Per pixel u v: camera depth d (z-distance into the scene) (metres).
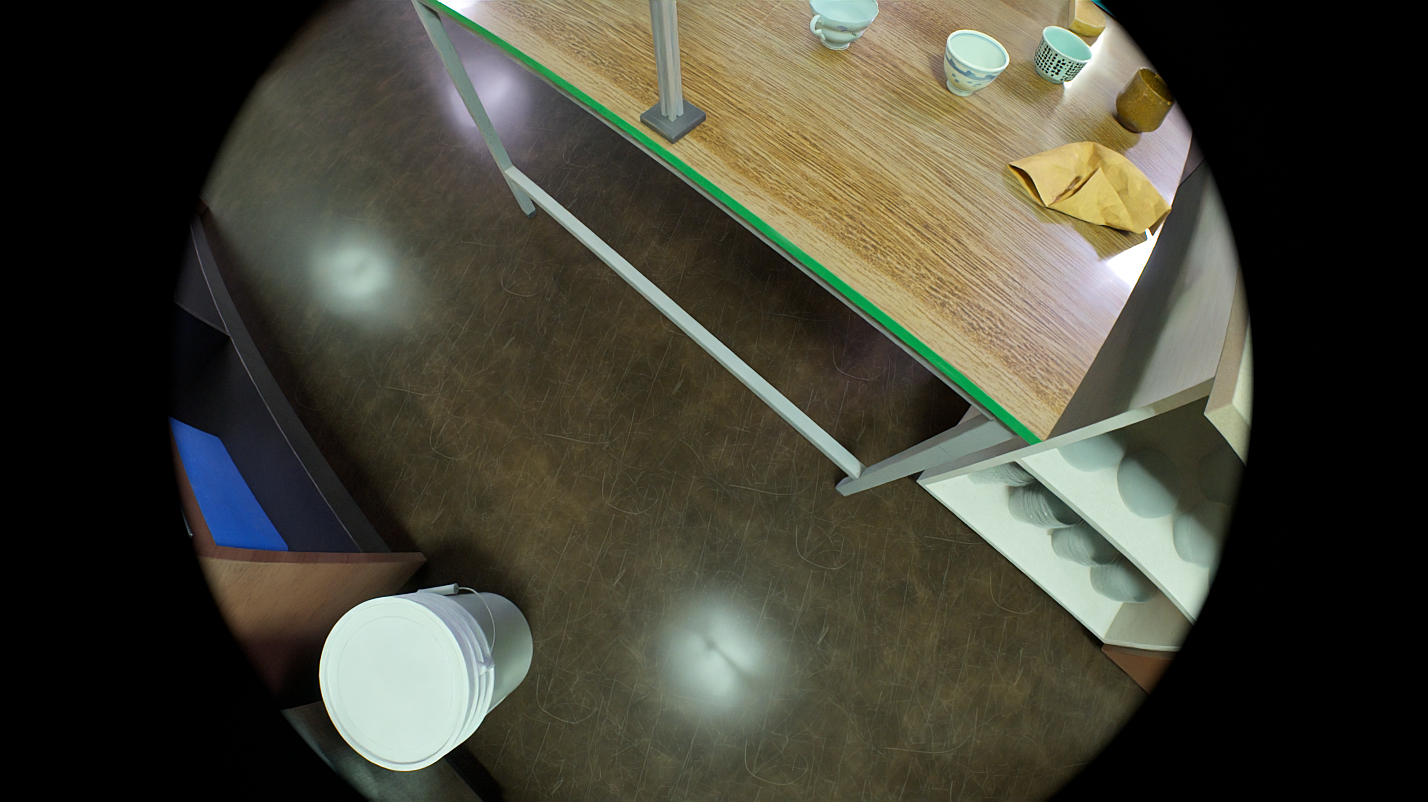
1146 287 0.656
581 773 0.974
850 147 0.562
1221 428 0.348
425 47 1.780
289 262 1.432
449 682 0.727
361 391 1.279
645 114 0.566
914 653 1.054
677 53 0.485
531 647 1.055
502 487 1.191
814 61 0.615
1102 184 0.506
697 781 0.969
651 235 1.437
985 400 0.467
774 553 1.135
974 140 0.569
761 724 1.010
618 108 0.587
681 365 1.297
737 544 1.143
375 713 0.704
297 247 1.452
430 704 0.714
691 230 1.442
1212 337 0.409
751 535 1.149
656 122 0.562
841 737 0.997
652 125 0.562
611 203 1.479
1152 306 0.597
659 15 0.436
